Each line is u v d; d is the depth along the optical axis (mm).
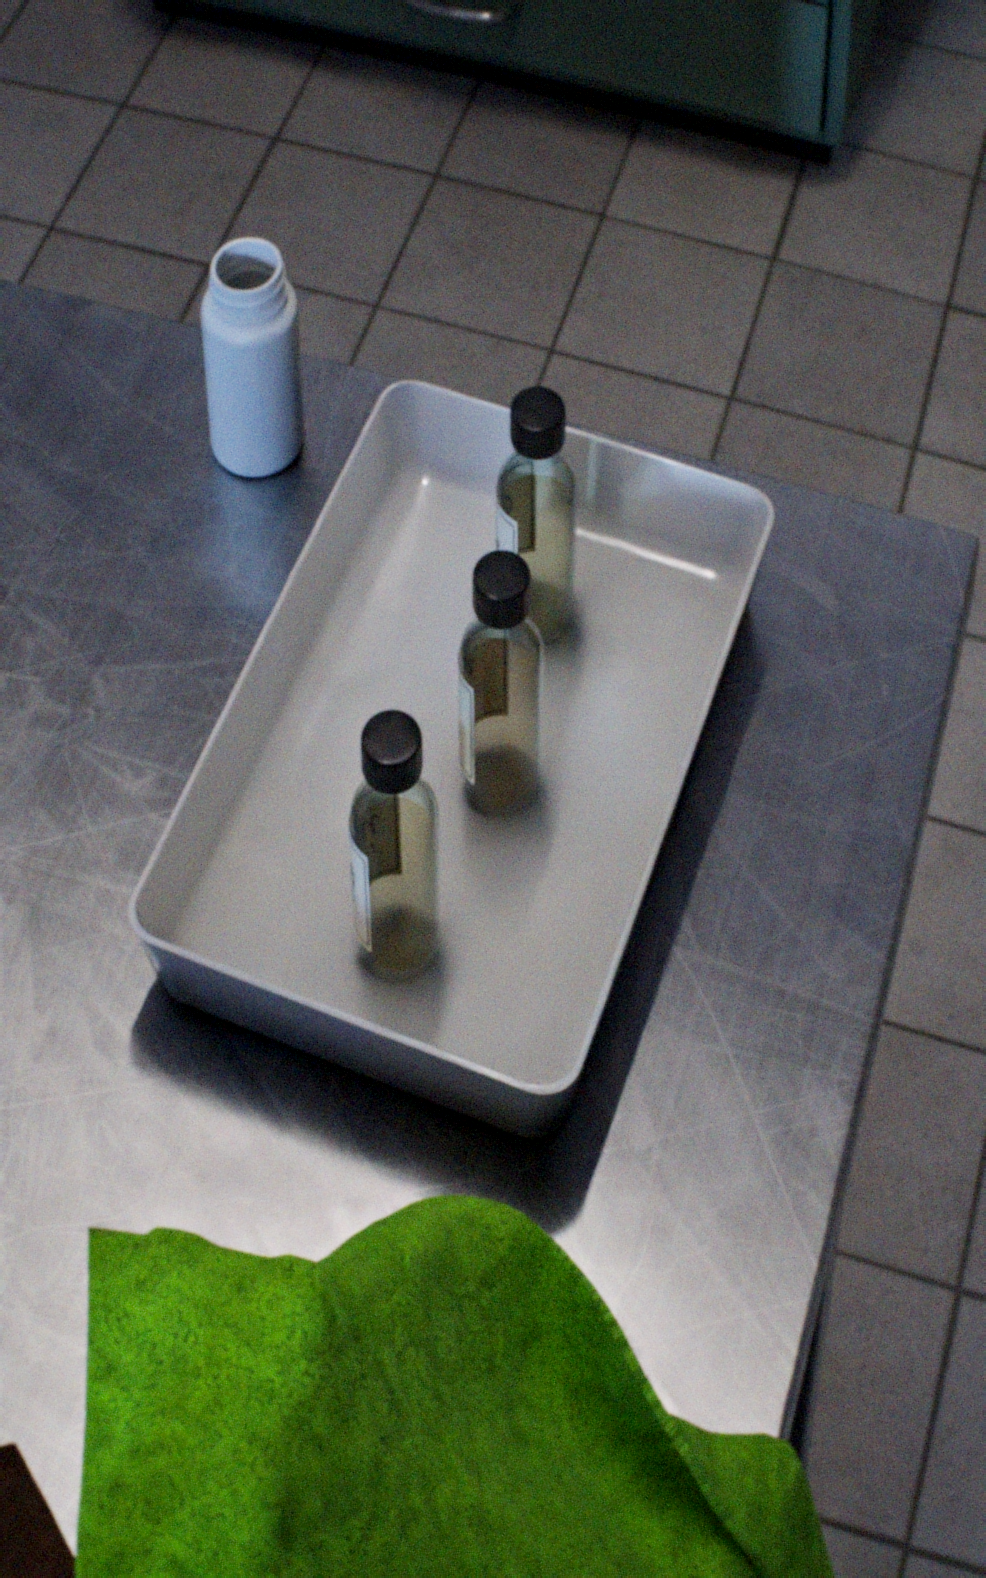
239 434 1239
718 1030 1066
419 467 1249
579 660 1180
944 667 1184
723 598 1203
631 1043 1063
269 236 2823
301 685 1168
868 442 2629
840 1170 1027
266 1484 764
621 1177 1025
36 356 1311
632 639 1188
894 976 2238
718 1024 1068
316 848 1117
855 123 2944
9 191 2878
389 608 1199
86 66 3017
